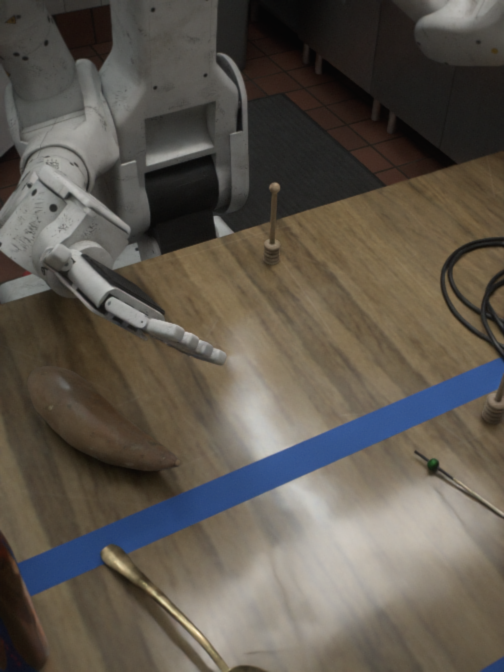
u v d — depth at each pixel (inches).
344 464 29.59
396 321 35.17
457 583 26.19
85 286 26.77
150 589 25.10
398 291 36.62
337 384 32.46
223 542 27.21
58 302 35.89
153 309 27.89
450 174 43.63
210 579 26.22
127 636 24.81
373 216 40.78
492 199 41.95
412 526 27.72
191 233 48.85
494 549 27.10
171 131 44.87
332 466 29.53
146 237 49.18
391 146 106.24
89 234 29.23
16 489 28.68
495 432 30.74
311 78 119.95
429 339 34.38
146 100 41.21
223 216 94.21
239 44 117.13
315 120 110.99
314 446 30.17
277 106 113.29
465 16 42.17
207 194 47.65
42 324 34.85
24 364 33.12
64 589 25.92
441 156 104.56
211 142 45.97
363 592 25.93
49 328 34.67
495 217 40.81
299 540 27.29
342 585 26.11
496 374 32.92
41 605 25.52
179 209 47.33
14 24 35.39
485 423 31.06
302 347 33.97
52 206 30.02
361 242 39.22
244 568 26.52
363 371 32.99
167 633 24.89
